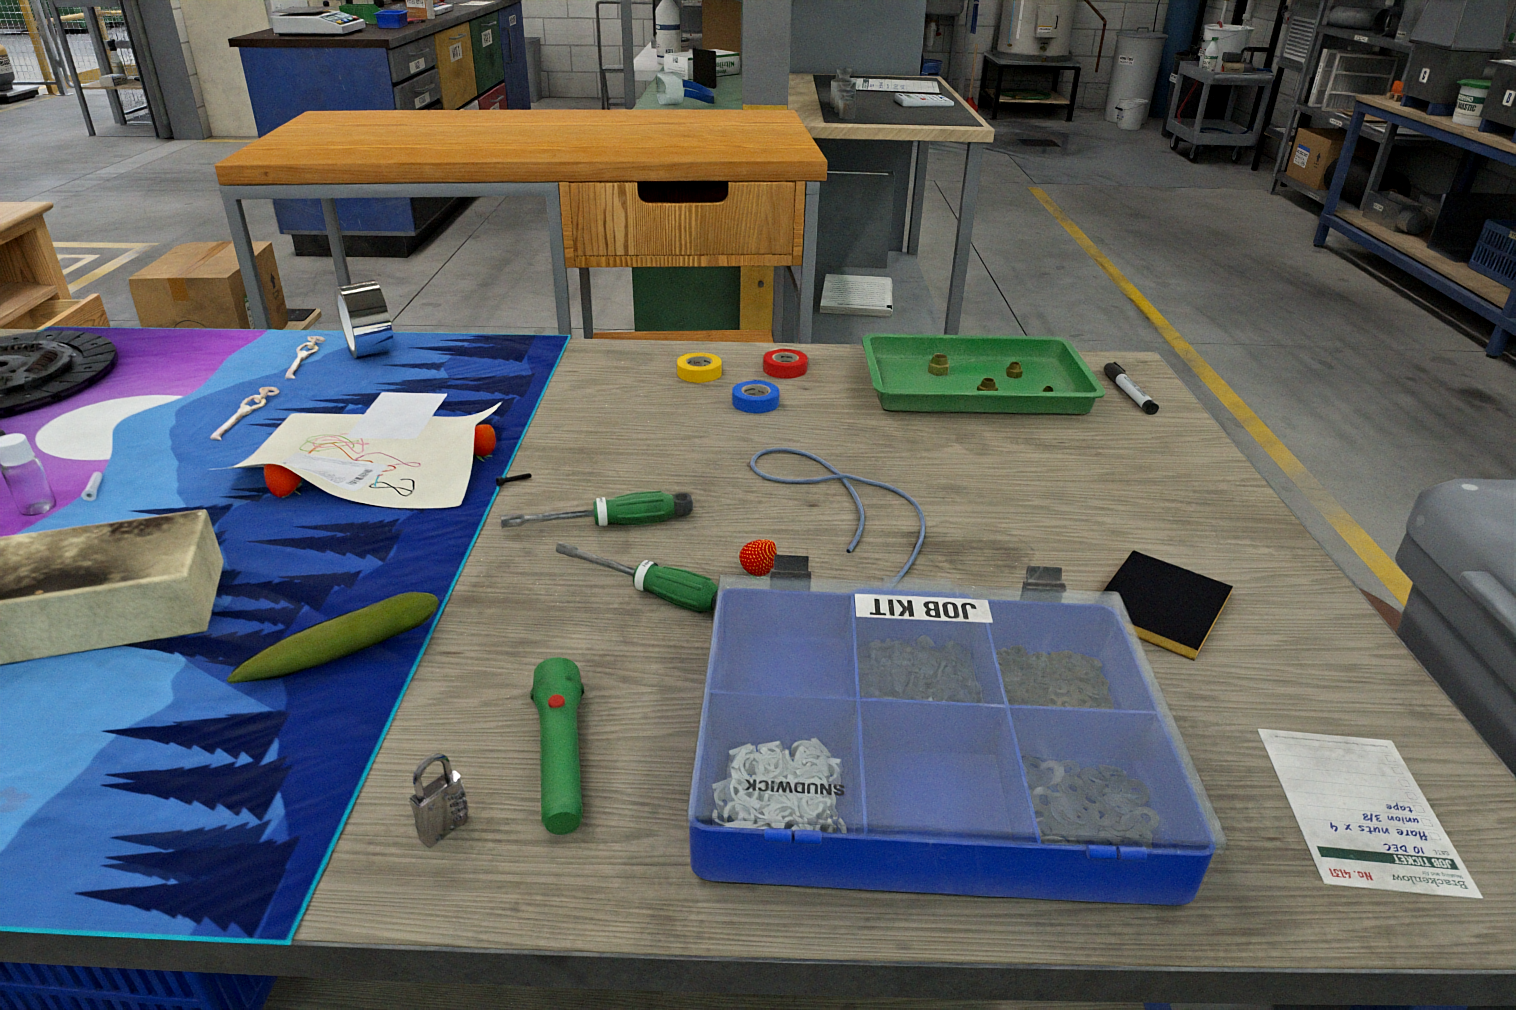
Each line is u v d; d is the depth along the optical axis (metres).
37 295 2.774
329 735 0.755
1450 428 3.030
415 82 4.160
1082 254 4.509
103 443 1.153
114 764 0.724
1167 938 0.616
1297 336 3.677
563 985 0.621
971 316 3.792
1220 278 4.250
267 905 0.625
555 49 7.780
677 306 2.662
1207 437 1.212
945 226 4.866
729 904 0.635
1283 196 5.546
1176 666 0.842
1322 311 3.918
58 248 4.403
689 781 0.724
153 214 4.893
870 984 0.613
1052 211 5.150
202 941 0.602
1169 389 1.333
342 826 0.680
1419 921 0.627
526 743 0.754
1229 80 5.923
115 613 0.822
